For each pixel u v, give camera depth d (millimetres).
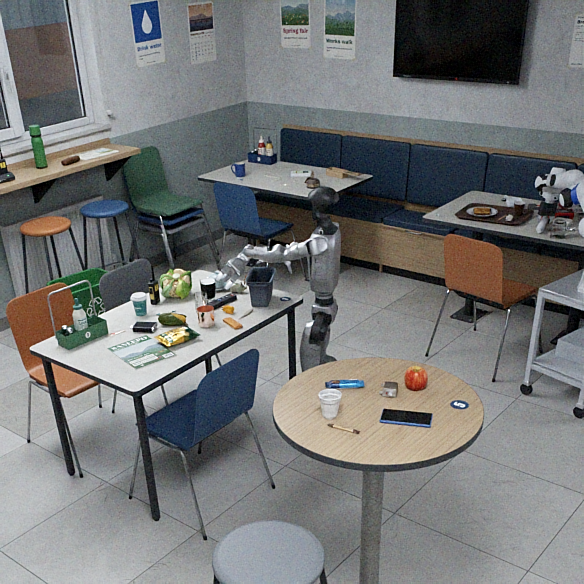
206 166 6653
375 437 2289
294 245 3579
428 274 5864
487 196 5224
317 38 6049
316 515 3674
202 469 4040
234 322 3725
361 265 6280
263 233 5753
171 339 3552
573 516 3566
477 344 5048
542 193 4628
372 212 5998
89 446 4283
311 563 2283
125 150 5570
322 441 2287
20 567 3481
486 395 4507
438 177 5854
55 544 3601
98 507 3818
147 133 6053
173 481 3965
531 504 3655
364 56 5864
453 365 4830
